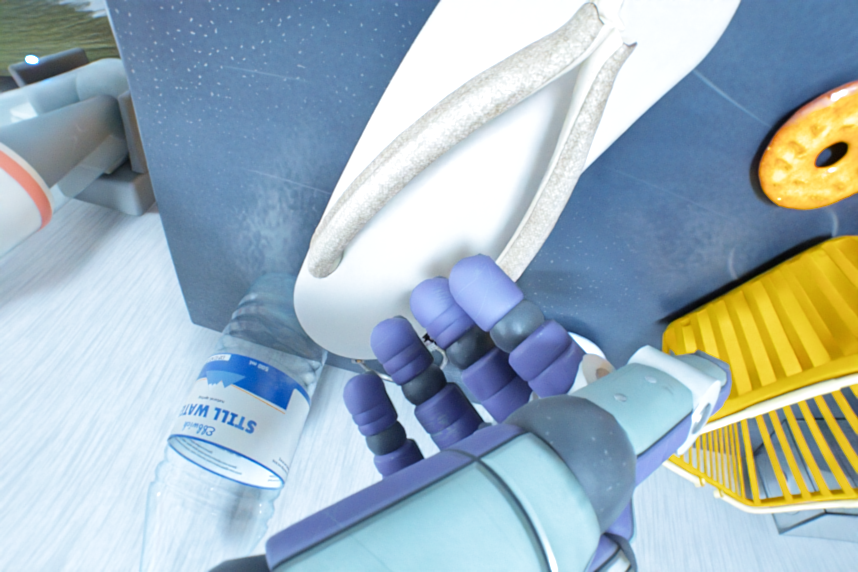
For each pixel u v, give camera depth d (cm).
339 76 15.5
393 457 11.6
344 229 13.2
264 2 13.4
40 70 29.1
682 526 31.8
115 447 25.2
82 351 28.6
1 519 21.1
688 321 22.5
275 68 15.4
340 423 31.4
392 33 14.0
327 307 19.7
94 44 47.8
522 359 9.8
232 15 13.8
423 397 11.8
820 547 33.3
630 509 7.2
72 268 32.9
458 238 17.2
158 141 18.6
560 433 5.2
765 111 13.4
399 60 14.8
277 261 24.2
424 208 16.4
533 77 9.3
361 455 30.2
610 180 17.2
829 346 13.4
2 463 22.7
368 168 12.1
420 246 17.5
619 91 12.4
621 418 5.8
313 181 19.6
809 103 12.4
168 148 18.9
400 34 14.0
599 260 20.6
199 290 27.5
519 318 9.8
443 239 17.2
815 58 11.9
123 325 31.1
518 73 9.4
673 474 35.1
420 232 17.0
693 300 21.5
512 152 14.7
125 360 29.4
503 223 16.9
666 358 7.7
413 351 11.9
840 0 10.8
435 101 13.8
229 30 14.3
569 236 19.8
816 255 17.2
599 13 9.0
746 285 18.4
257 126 17.6
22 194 23.3
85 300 31.4
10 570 19.9
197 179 20.2
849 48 11.6
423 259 17.9
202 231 23.1
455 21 11.8
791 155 13.6
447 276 18.5
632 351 25.6
